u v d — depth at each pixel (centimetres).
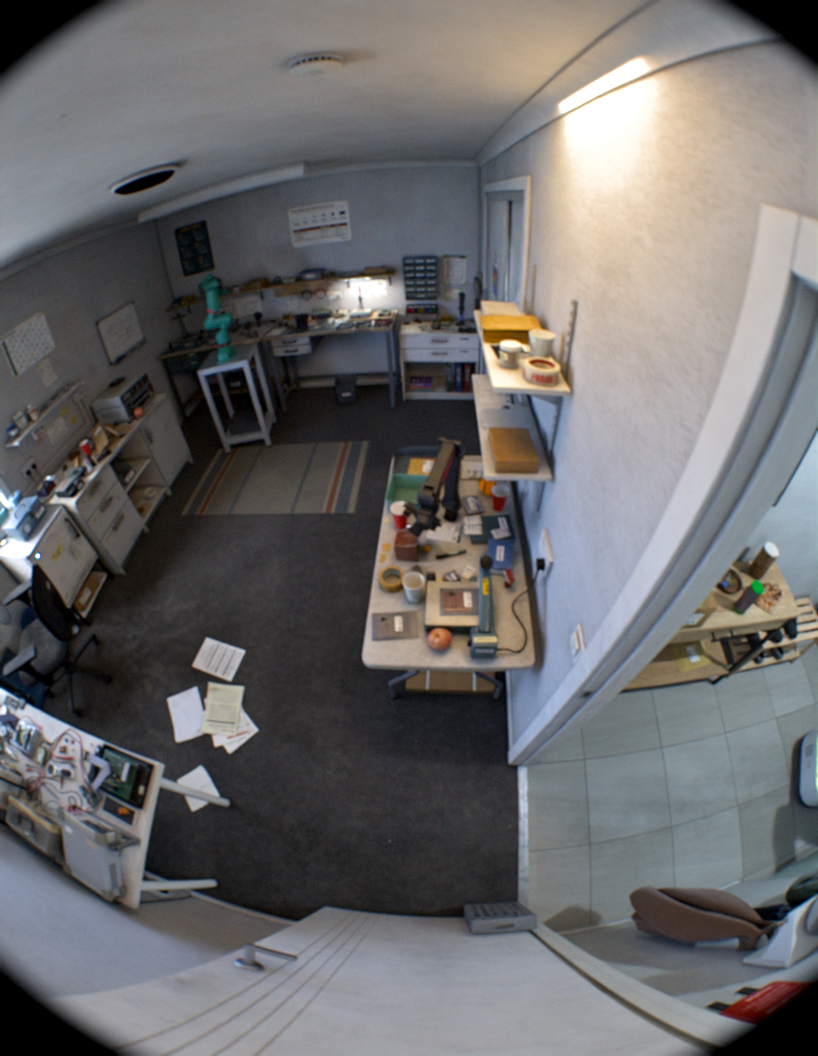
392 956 66.3
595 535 91.0
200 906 99.6
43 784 88.1
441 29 31.8
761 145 17.6
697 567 53.4
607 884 118.1
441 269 341.1
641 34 19.0
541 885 123.7
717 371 41.0
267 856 136.3
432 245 323.6
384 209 298.4
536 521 154.8
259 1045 15.6
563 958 61.8
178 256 320.4
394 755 175.6
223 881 123.6
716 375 41.3
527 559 170.4
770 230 22.3
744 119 17.3
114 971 26.2
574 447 106.7
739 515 43.7
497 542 165.4
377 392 424.1
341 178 274.7
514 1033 23.5
